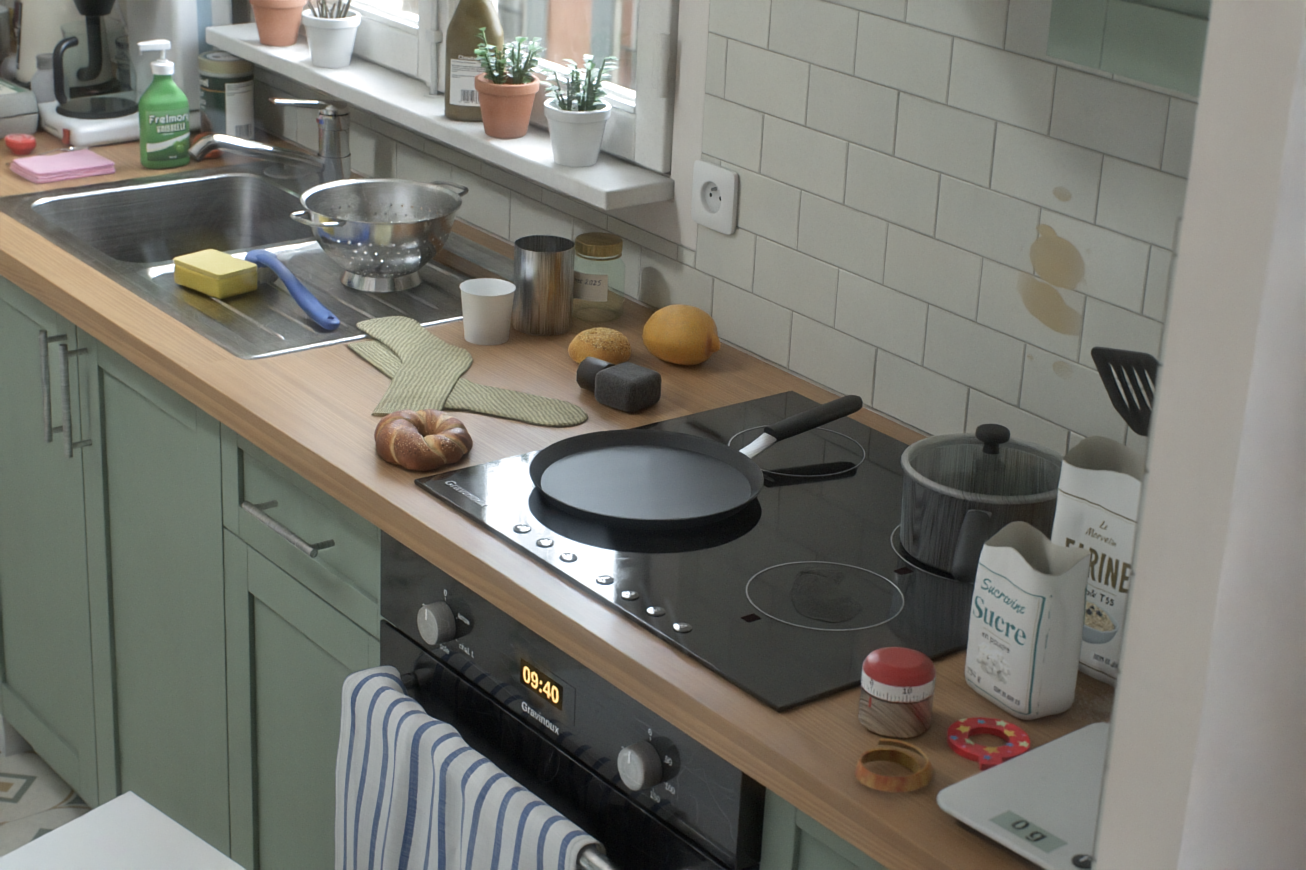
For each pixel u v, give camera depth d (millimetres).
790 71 2685
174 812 3081
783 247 2755
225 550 2780
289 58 3438
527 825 2153
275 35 3498
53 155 3488
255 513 2610
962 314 2533
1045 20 2355
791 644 2096
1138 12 1827
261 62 3489
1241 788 1597
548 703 2206
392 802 2340
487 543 2285
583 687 2152
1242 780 1595
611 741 2132
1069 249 2387
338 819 2472
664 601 2167
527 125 3069
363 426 2560
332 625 2592
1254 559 1517
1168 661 1552
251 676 2795
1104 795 1625
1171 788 1571
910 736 1953
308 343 2792
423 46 3300
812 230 2707
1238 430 1466
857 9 2577
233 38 3550
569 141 2921
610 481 2418
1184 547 1521
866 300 2654
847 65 2605
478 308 2806
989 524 2217
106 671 3159
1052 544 2007
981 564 2000
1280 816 1641
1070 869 1741
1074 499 2047
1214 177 1444
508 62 3034
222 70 3563
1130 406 2084
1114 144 2313
